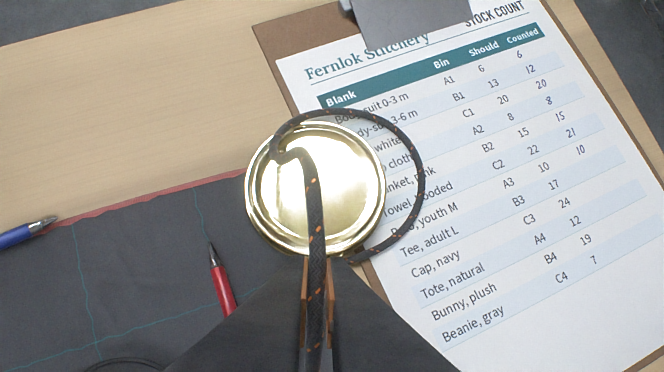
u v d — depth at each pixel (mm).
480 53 379
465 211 335
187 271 307
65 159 324
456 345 305
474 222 333
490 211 336
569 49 389
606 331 316
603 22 1383
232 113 346
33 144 325
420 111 356
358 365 84
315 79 357
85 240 307
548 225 337
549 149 357
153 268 306
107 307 295
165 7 370
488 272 322
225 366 81
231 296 297
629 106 382
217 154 335
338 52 366
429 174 341
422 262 320
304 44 367
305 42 368
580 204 345
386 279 314
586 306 321
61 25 1210
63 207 313
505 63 378
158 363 288
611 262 333
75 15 1223
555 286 323
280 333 96
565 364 307
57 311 291
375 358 87
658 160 368
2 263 297
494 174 346
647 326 320
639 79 1329
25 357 281
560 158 355
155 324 295
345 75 360
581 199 346
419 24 378
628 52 1357
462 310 312
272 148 280
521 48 384
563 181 349
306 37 369
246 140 341
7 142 324
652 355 315
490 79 372
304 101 350
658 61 1358
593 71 389
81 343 287
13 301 290
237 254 314
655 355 315
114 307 296
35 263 299
